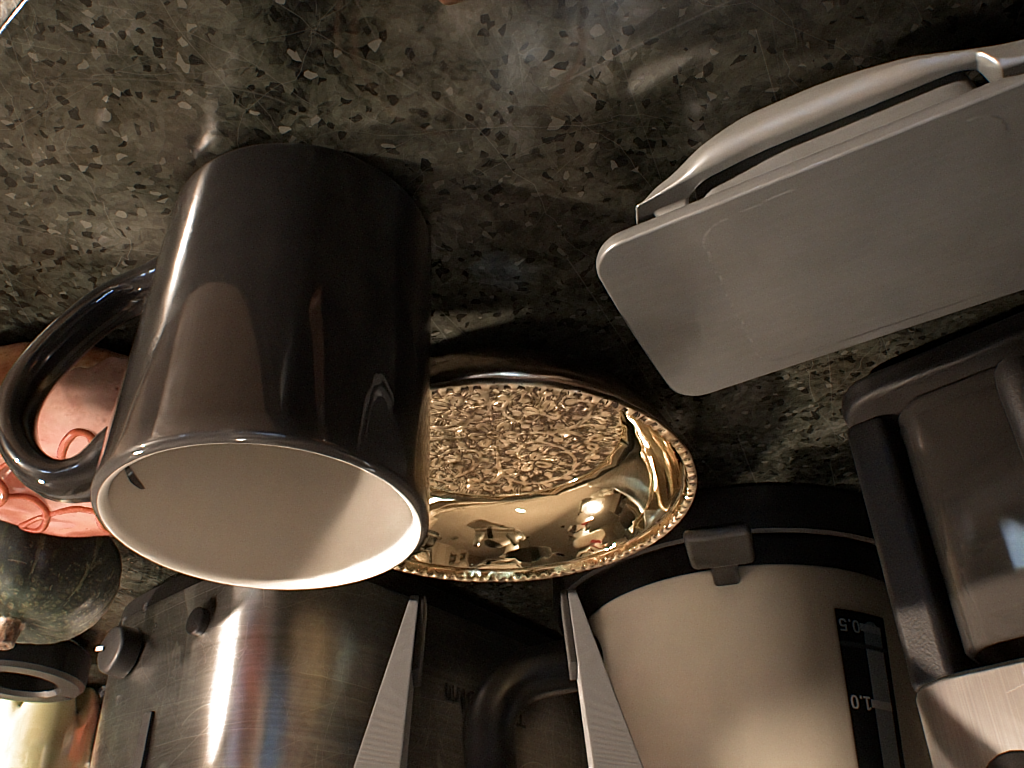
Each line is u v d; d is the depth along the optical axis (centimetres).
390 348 23.1
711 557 37.8
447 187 27.1
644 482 38.6
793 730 37.0
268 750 39.1
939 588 31.0
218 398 20.4
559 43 23.3
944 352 32.0
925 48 23.6
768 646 38.6
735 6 22.6
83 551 40.0
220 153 26.0
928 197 23.0
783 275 24.9
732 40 23.3
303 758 39.4
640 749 39.6
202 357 21.2
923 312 26.5
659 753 38.8
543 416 36.5
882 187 22.7
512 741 40.3
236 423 20.0
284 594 42.7
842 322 26.7
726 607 39.7
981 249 24.6
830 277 25.1
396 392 22.7
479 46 23.4
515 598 51.3
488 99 24.7
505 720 40.4
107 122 25.1
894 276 25.2
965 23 23.0
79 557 39.8
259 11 22.5
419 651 25.4
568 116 25.1
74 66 23.7
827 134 23.0
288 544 26.7
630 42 23.3
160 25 22.8
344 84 24.2
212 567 25.6
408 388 23.2
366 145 25.9
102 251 29.1
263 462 27.9
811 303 25.9
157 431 20.3
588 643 25.3
